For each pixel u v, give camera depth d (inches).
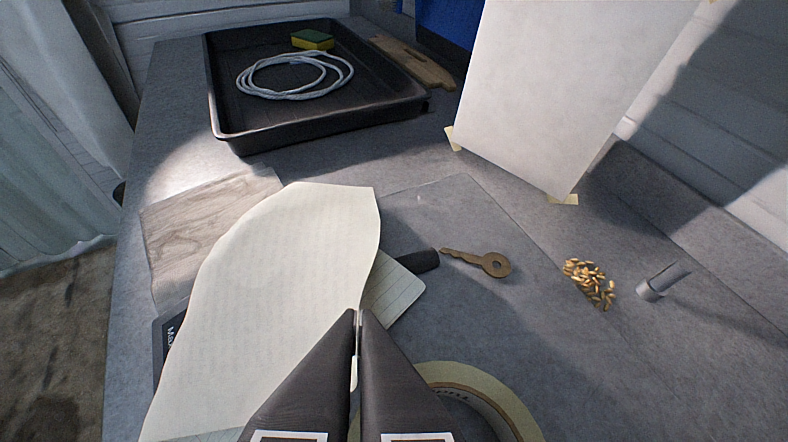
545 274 8.98
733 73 12.05
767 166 11.92
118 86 36.23
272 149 19.56
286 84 26.02
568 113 14.06
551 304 8.30
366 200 10.56
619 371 7.05
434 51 28.63
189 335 6.93
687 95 13.95
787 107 10.81
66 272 48.07
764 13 10.52
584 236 16.11
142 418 9.28
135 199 16.09
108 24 30.94
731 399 10.47
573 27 11.86
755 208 12.72
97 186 43.61
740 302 13.58
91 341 40.83
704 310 13.21
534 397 6.63
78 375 37.55
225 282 7.54
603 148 18.54
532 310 8.15
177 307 9.91
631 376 6.97
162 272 12.74
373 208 9.72
